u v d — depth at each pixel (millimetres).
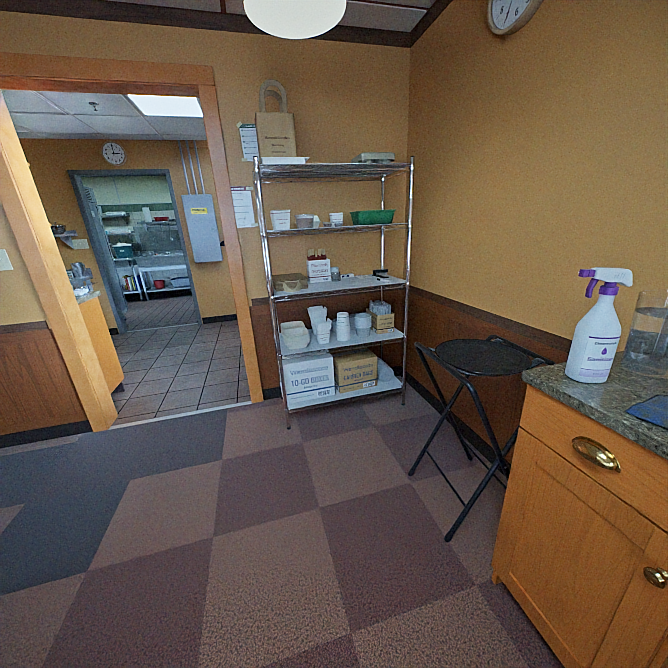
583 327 726
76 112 2736
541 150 1159
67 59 1494
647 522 599
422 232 2031
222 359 3229
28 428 2023
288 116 1599
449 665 925
